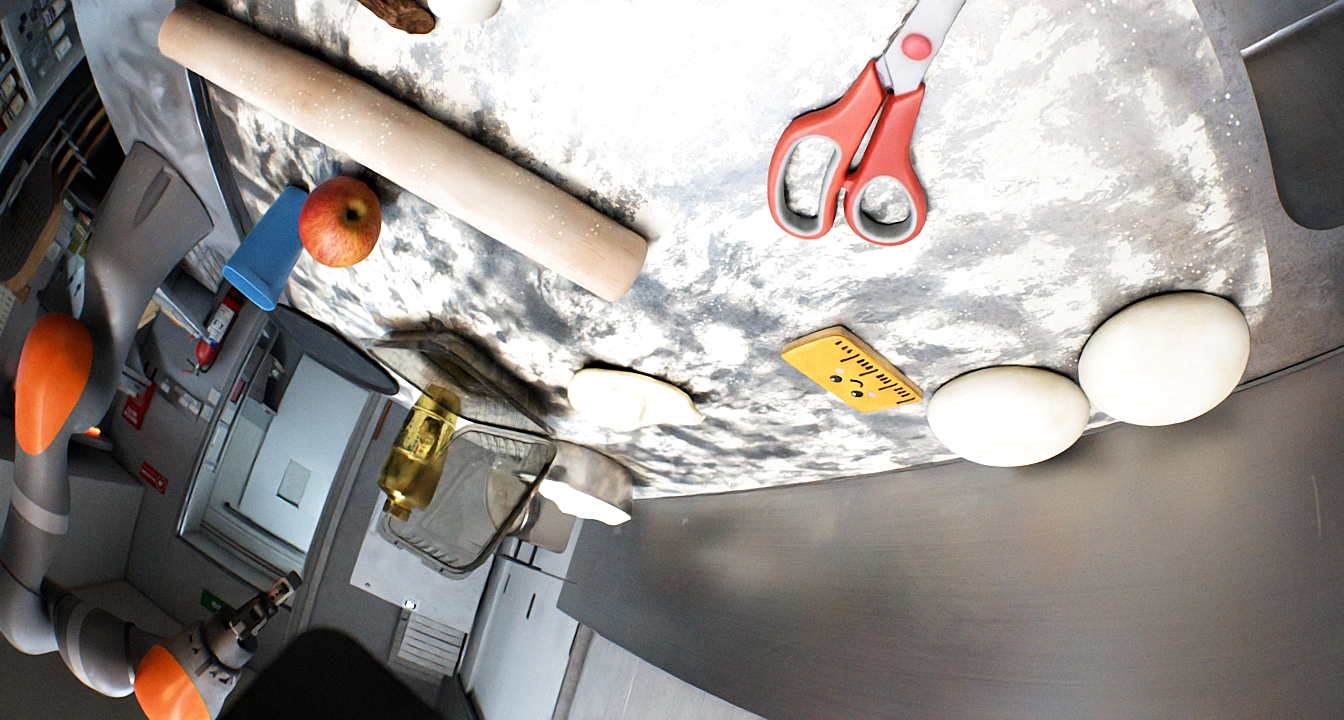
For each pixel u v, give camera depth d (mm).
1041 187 184
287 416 3971
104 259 334
